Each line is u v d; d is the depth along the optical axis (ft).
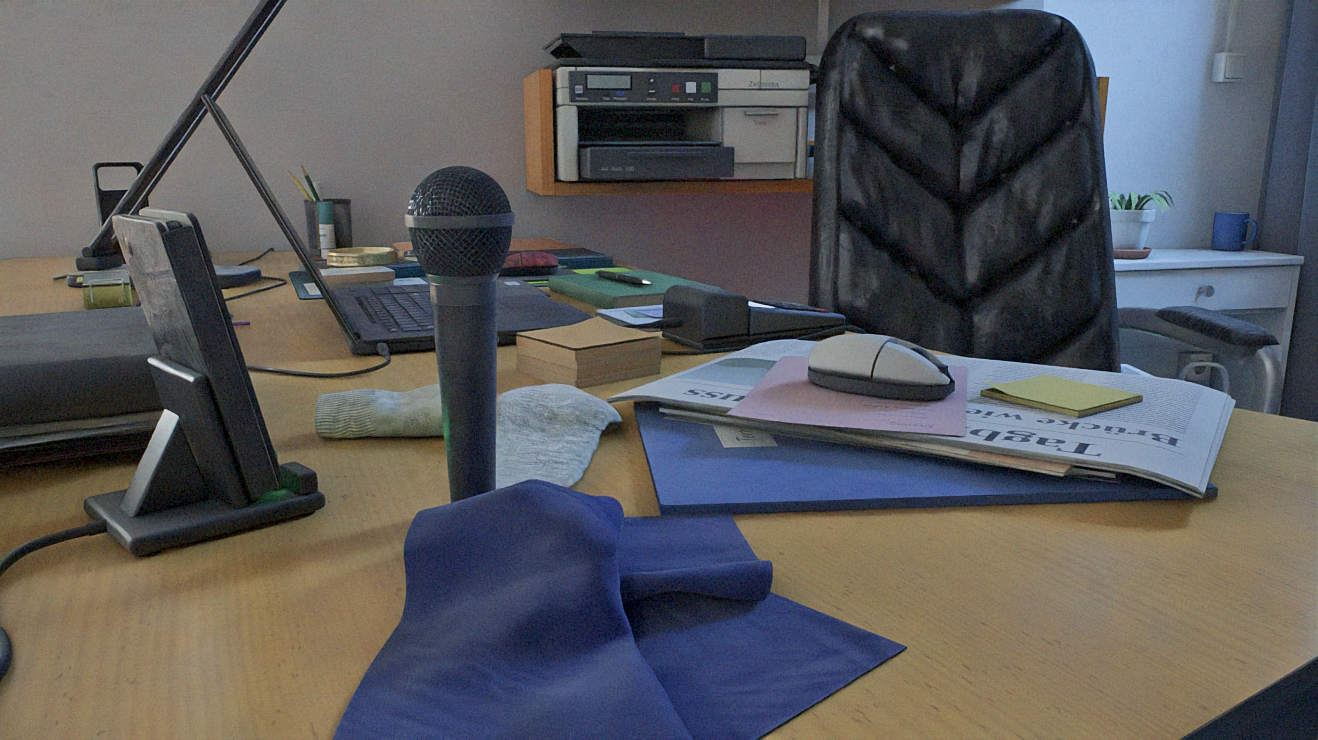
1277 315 8.393
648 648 1.317
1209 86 8.561
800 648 1.316
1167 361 9.078
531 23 6.350
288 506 1.761
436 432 2.255
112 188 6.034
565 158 5.593
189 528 1.652
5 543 1.680
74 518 1.792
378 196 6.377
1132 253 7.960
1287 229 8.569
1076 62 5.613
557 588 1.341
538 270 4.837
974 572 1.556
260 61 6.059
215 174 6.141
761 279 7.058
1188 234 8.835
